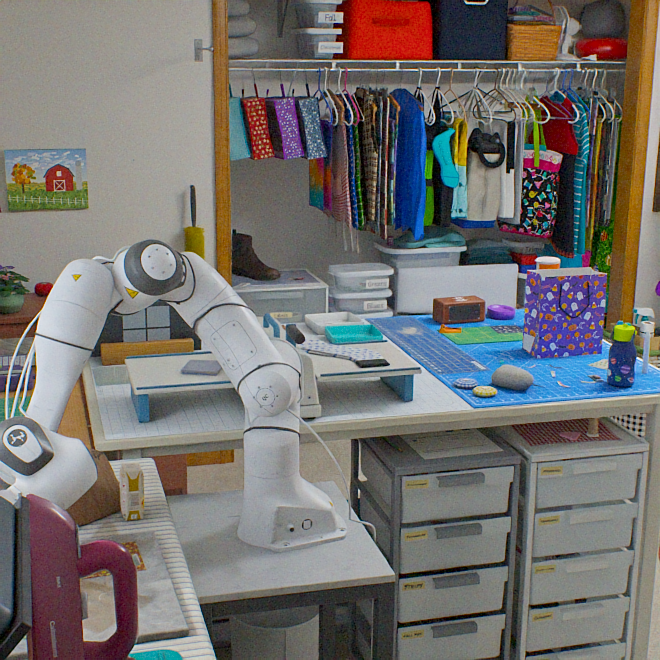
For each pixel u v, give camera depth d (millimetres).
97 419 2542
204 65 4284
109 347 2941
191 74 4280
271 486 2143
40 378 1947
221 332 2064
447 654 2808
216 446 2542
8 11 4047
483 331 3317
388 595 2066
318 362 2680
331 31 4717
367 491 2902
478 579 2742
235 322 2067
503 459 2699
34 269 4309
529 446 2789
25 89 4132
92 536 1975
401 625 2835
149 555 1877
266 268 5027
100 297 1934
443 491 2682
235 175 5164
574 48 5182
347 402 2672
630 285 5028
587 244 5152
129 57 4202
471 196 4901
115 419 2537
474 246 5241
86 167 4245
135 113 4261
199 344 3037
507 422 2733
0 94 4113
